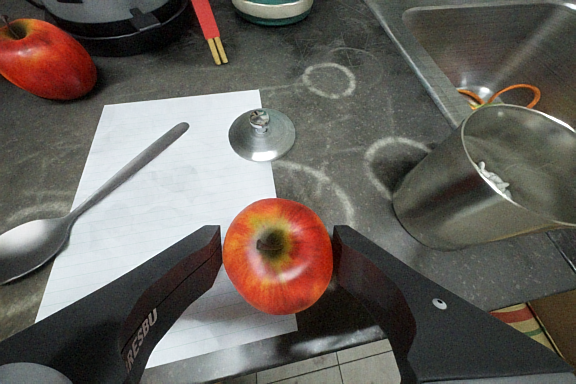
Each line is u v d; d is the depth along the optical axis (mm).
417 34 377
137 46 252
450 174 114
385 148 205
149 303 71
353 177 188
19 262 142
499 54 449
